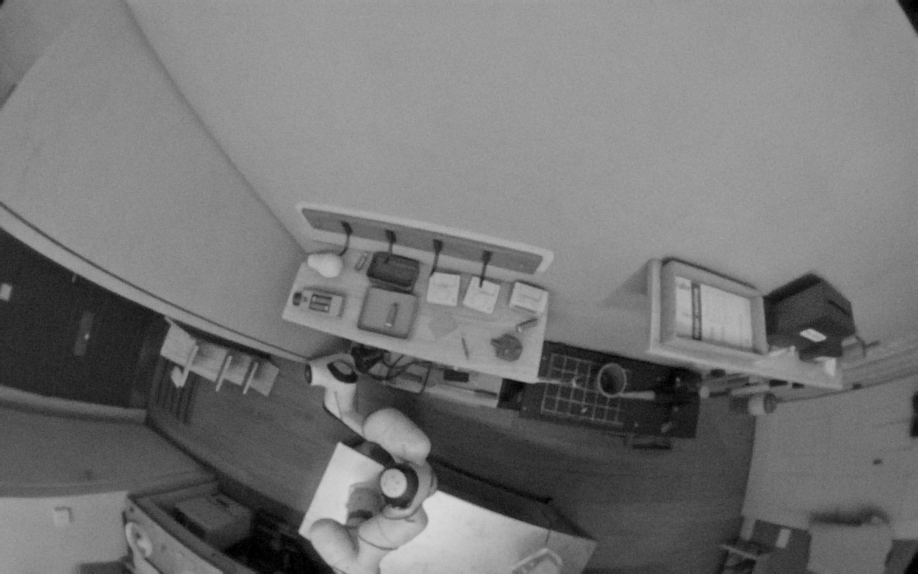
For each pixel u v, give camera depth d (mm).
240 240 576
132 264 319
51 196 156
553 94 267
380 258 748
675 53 177
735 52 144
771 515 1141
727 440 1681
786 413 1392
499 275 716
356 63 275
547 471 1689
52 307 855
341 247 763
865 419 645
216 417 1739
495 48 235
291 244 782
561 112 285
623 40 188
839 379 387
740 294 445
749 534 1299
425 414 1801
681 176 303
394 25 227
